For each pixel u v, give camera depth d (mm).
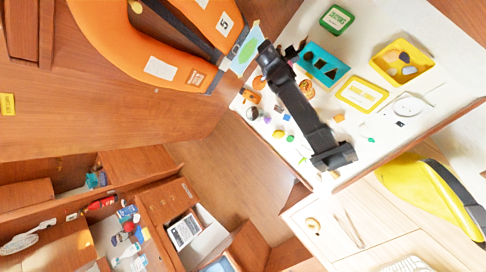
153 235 1541
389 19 552
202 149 2130
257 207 1719
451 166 608
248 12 548
